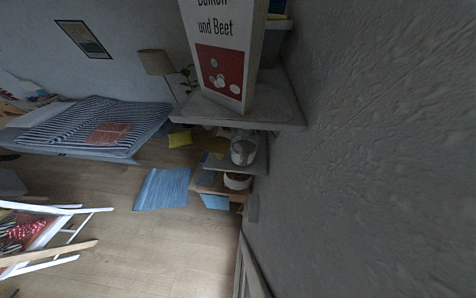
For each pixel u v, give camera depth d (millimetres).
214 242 1205
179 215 1365
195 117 220
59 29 1448
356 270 98
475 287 51
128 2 1183
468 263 53
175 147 2070
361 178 106
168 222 1317
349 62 141
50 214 1008
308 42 272
